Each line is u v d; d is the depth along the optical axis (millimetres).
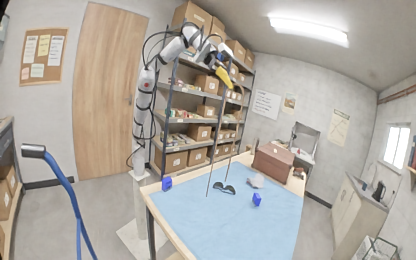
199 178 857
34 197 554
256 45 3006
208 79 2316
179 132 2604
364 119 1804
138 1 1313
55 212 718
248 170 1138
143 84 633
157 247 1131
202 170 958
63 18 592
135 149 927
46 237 430
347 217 1250
